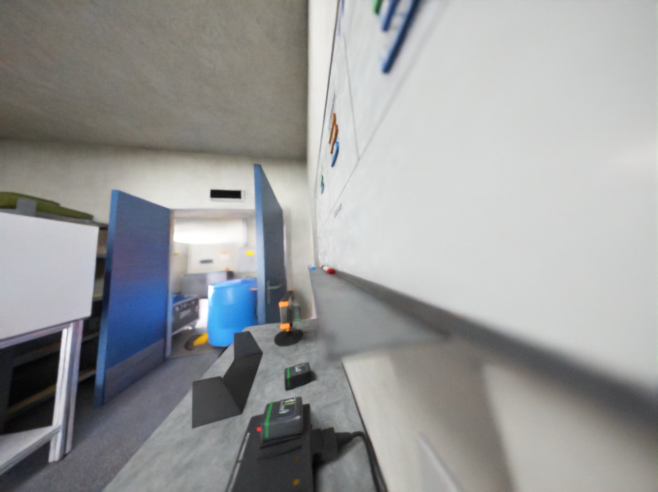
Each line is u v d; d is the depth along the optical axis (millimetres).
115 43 777
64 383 677
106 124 1214
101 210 1355
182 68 889
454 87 68
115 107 1088
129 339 1053
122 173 1422
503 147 53
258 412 296
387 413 182
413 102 92
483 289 62
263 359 454
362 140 169
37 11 670
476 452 82
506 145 52
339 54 230
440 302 83
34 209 906
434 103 78
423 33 82
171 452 240
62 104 1052
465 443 88
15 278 570
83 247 750
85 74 895
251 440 232
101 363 915
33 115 1117
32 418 845
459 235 70
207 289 3426
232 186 1592
